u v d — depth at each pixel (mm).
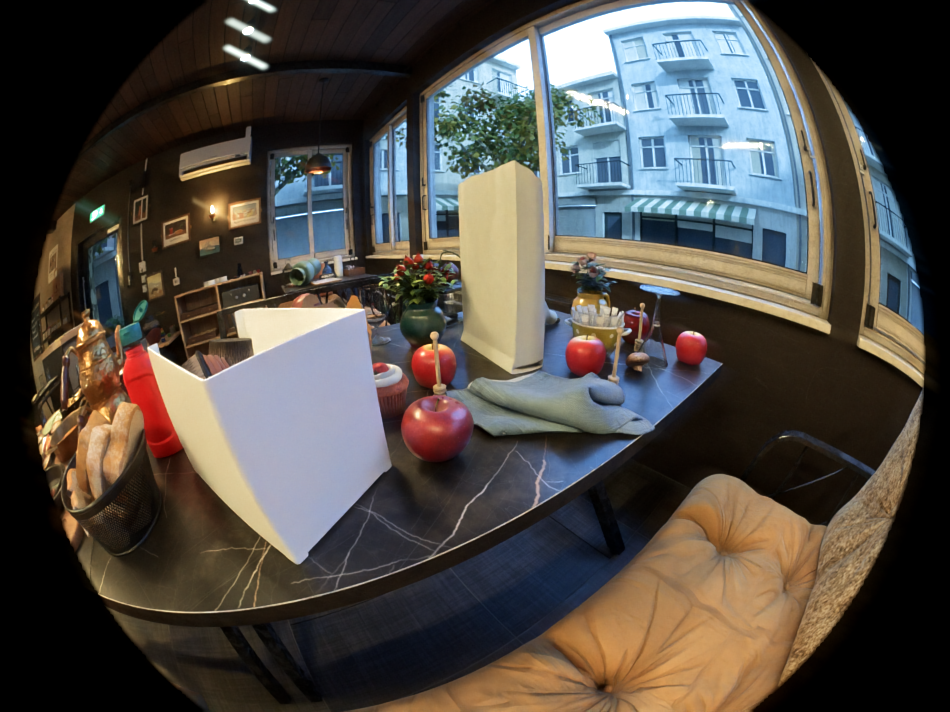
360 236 3484
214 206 2273
